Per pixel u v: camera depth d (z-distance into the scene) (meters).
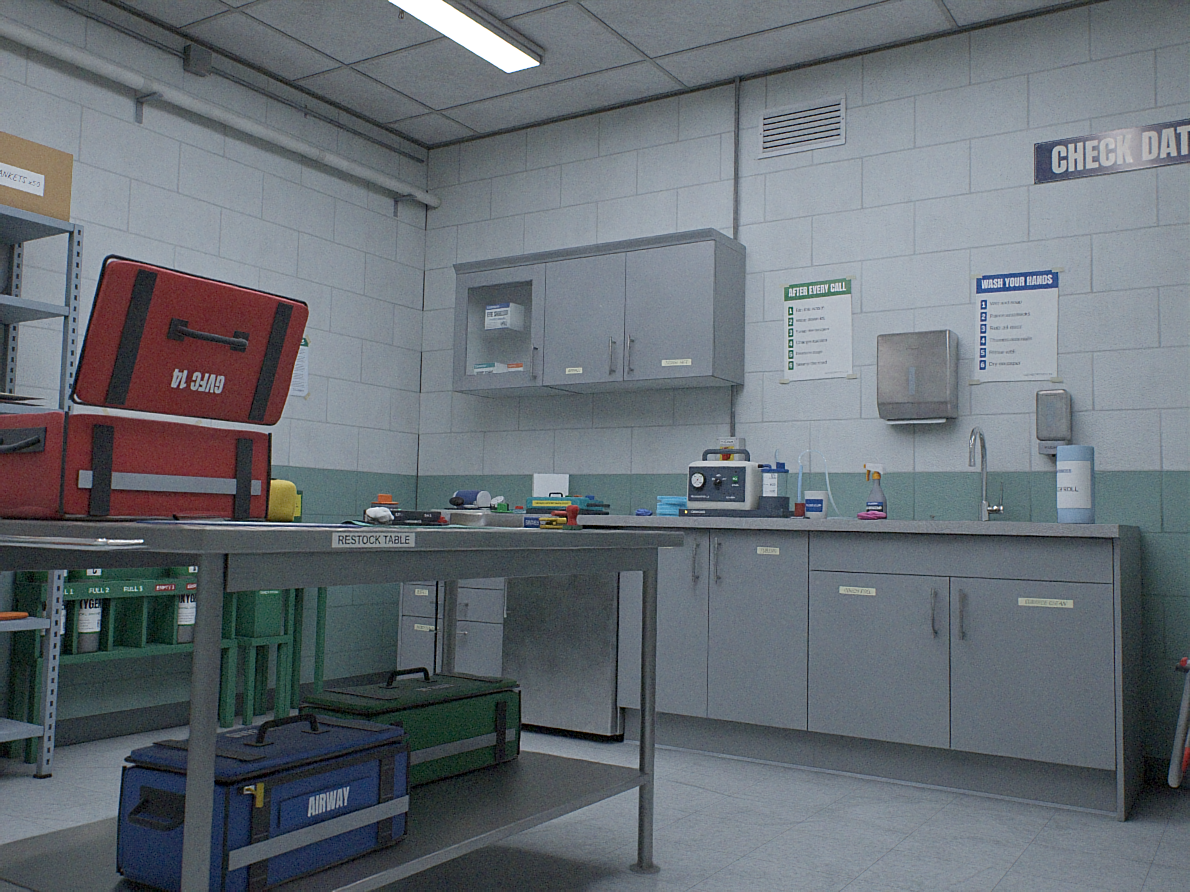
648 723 2.749
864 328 4.466
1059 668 3.424
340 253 5.284
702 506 4.300
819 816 3.280
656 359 4.604
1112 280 3.974
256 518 2.221
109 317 1.868
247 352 2.123
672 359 4.562
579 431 5.188
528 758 2.875
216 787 1.756
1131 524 3.880
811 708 3.849
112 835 2.113
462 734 2.676
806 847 2.959
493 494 5.440
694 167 4.957
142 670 4.319
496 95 5.126
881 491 4.143
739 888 2.611
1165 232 3.893
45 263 4.014
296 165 5.056
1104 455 3.944
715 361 4.484
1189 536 3.781
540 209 5.416
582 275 4.843
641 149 5.121
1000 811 3.389
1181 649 3.769
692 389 4.876
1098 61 4.058
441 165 5.794
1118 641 3.340
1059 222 4.088
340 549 1.786
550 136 5.415
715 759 4.045
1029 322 4.115
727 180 4.863
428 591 4.844
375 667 5.429
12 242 3.835
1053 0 4.101
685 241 4.568
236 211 4.761
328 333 5.205
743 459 4.687
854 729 3.761
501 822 2.260
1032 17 4.202
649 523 4.215
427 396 5.725
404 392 5.651
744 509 4.183
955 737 3.578
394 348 5.594
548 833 3.036
